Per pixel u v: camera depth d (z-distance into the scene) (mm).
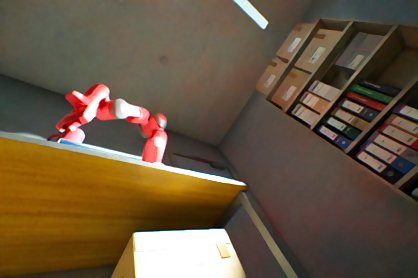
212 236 845
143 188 778
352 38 1909
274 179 2432
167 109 2753
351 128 1609
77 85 2181
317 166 2060
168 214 928
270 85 2421
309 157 2153
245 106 3207
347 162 1851
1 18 1701
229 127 3369
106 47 2087
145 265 613
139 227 902
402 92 1385
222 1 2257
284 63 2331
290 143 2383
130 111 1069
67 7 1812
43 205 653
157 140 1095
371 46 1640
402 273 1410
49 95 2027
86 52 2047
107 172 674
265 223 897
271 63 2498
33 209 647
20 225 662
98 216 771
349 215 1734
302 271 1881
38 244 736
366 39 1686
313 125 1837
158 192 822
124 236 898
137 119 1224
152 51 2274
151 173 750
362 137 1507
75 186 658
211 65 2636
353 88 1670
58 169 603
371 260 1552
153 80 2461
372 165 1425
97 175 666
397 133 1363
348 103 1687
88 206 725
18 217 643
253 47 2717
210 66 2639
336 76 2125
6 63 1871
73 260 858
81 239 805
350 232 1698
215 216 1096
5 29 1746
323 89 1899
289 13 2638
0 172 546
